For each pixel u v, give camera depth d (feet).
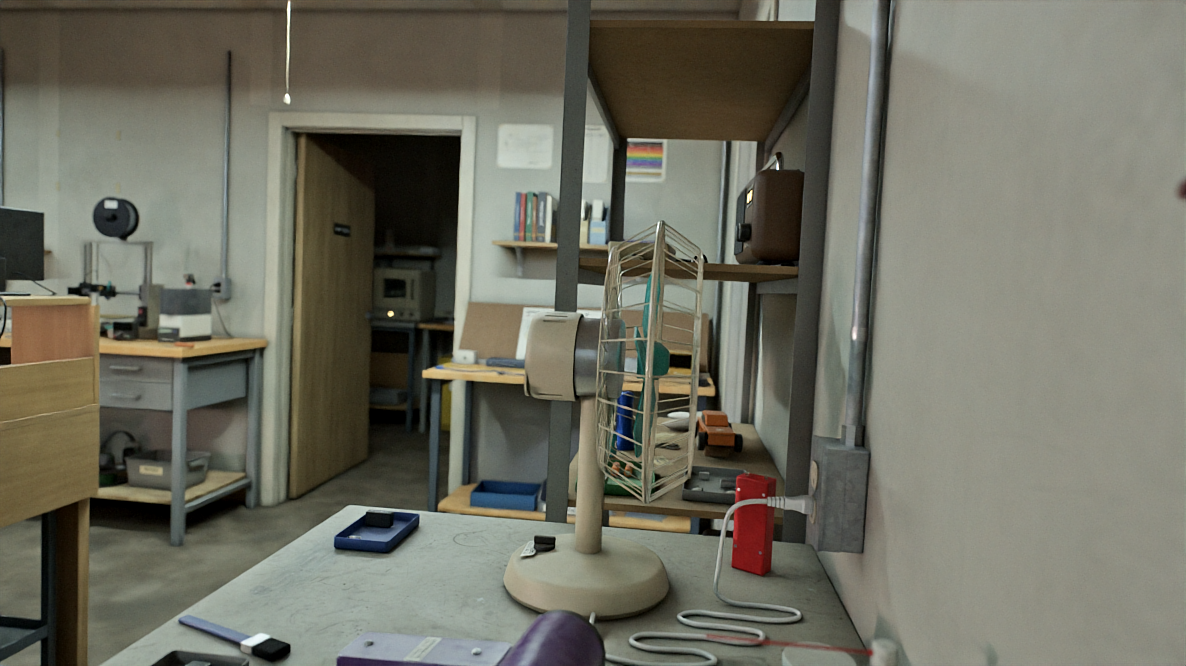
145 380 10.635
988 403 1.578
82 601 6.730
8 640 6.445
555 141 11.842
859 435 2.567
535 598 2.551
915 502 2.012
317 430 13.825
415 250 21.085
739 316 9.473
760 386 5.822
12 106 12.942
